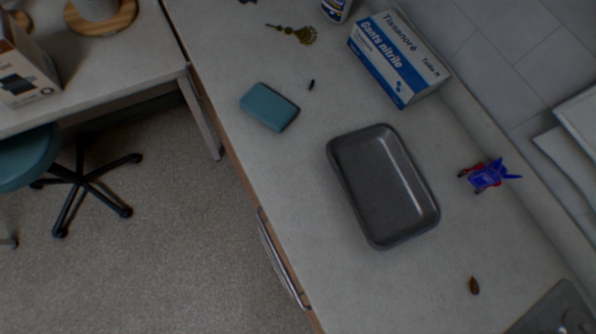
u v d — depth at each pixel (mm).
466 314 483
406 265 503
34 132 865
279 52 654
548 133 437
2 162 816
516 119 530
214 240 1311
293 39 675
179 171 1415
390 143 574
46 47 736
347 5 661
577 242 508
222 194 1400
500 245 541
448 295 492
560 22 408
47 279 1157
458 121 645
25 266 1163
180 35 636
